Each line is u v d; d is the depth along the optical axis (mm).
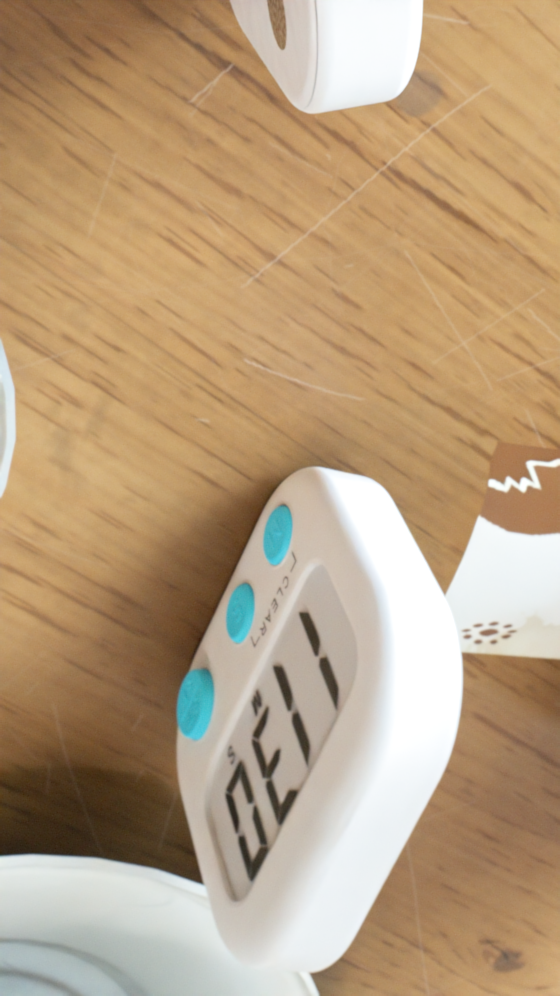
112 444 242
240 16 198
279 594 237
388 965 309
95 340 233
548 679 288
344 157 232
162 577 255
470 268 246
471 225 242
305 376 246
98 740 266
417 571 219
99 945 273
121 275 230
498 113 235
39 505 243
